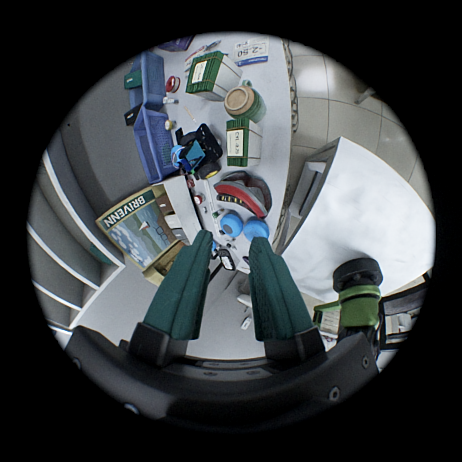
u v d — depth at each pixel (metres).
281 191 0.205
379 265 0.088
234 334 1.279
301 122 0.372
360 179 0.074
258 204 0.192
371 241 0.098
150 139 0.174
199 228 0.460
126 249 0.287
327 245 0.193
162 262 0.504
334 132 0.273
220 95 0.079
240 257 0.511
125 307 0.357
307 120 0.334
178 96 0.109
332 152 0.093
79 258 0.112
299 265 0.295
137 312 0.440
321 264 0.234
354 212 0.111
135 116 0.127
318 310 0.248
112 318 0.251
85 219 0.115
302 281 0.333
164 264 0.521
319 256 0.226
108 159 0.162
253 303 0.051
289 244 0.273
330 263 0.210
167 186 0.262
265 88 0.060
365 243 0.112
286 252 0.298
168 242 0.480
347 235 0.143
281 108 0.082
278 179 0.191
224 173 0.258
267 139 0.143
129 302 0.389
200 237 0.063
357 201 0.097
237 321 1.473
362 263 0.120
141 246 0.350
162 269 0.501
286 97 0.061
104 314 0.208
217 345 1.121
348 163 0.076
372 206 0.075
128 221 0.274
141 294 0.478
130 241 0.298
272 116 0.103
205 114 0.147
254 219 0.307
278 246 0.542
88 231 0.120
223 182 0.202
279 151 0.149
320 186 0.151
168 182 0.259
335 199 0.130
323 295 0.299
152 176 0.363
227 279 1.952
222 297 1.880
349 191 0.101
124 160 0.227
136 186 0.333
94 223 0.165
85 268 0.125
